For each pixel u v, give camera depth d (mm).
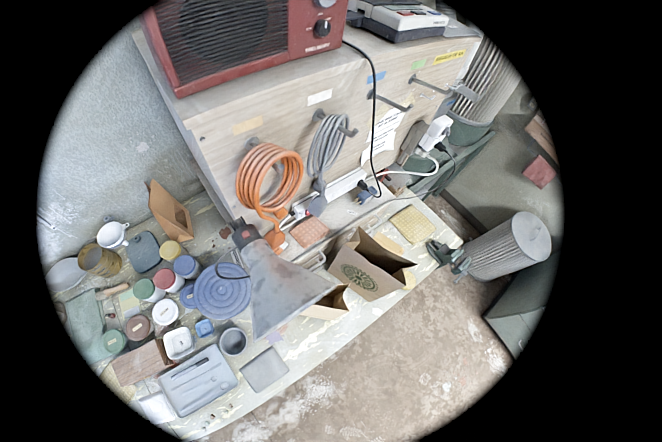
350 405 1310
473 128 1200
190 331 710
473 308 1610
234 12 221
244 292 681
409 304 1629
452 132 1275
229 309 655
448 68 513
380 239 882
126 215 820
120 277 783
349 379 1388
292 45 285
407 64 413
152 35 187
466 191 1847
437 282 1710
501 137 1384
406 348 1481
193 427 568
